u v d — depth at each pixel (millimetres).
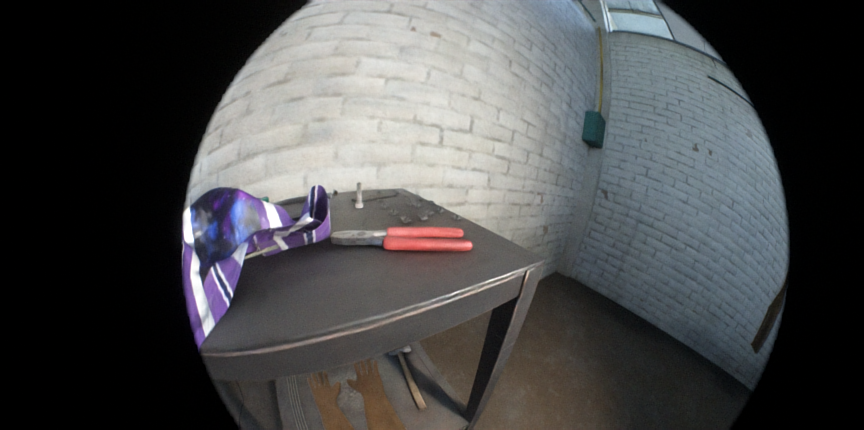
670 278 1163
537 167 1145
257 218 120
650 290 1329
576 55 888
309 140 352
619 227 1526
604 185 1557
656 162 1101
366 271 152
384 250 194
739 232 493
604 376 853
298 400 296
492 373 314
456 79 571
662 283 1230
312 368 81
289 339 65
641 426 453
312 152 379
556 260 1972
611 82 1121
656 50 483
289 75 152
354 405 419
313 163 398
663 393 605
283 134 267
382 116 490
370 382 536
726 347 498
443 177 768
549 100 949
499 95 733
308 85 239
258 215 121
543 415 654
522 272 216
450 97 608
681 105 658
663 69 585
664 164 1043
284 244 129
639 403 607
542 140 1062
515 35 563
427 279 161
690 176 863
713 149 560
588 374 880
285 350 63
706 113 454
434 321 150
